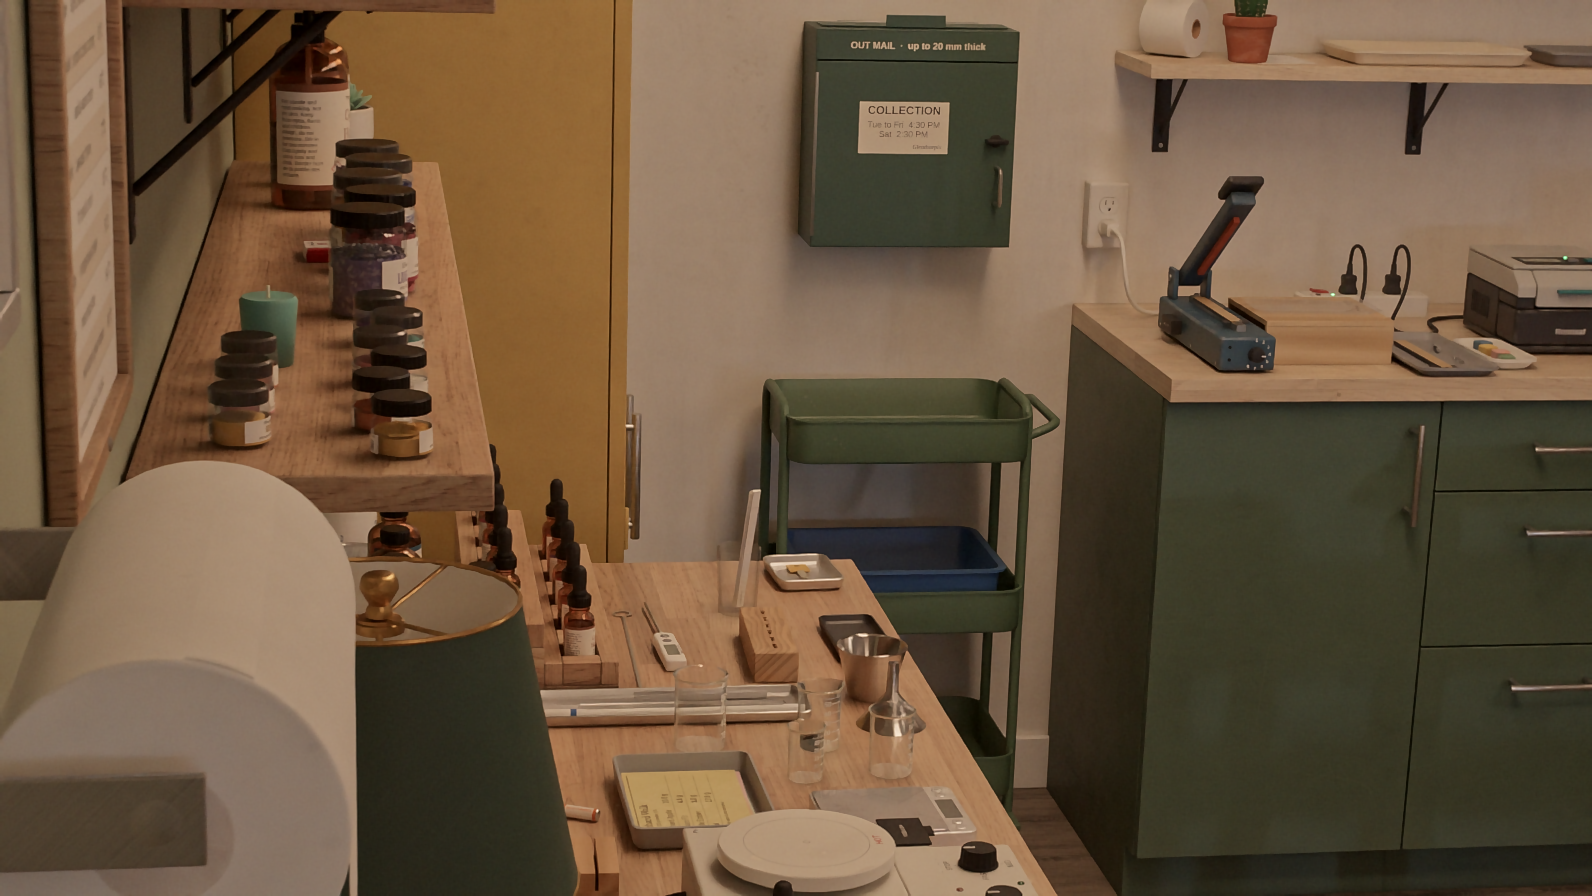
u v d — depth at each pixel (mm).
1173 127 4606
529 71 2977
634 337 4551
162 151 1939
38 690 771
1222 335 4123
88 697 763
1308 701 4274
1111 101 4578
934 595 4361
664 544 4650
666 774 2381
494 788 1432
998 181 4407
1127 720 4335
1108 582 4440
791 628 2824
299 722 775
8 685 1097
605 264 3045
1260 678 4251
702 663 2704
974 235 4458
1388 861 4440
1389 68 4409
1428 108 4669
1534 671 4323
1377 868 4440
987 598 4377
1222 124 4619
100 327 1399
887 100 4379
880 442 4282
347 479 1601
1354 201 4691
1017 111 4557
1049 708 4835
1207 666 4231
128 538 894
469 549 2805
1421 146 4685
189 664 766
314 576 912
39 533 993
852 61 4354
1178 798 4281
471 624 1552
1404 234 4720
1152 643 4207
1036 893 2046
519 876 1445
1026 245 4618
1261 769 4291
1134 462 4283
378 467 1619
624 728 2513
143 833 759
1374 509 4209
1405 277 4741
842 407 4569
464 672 1418
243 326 1870
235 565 864
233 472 971
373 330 1829
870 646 2645
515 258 3027
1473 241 4744
